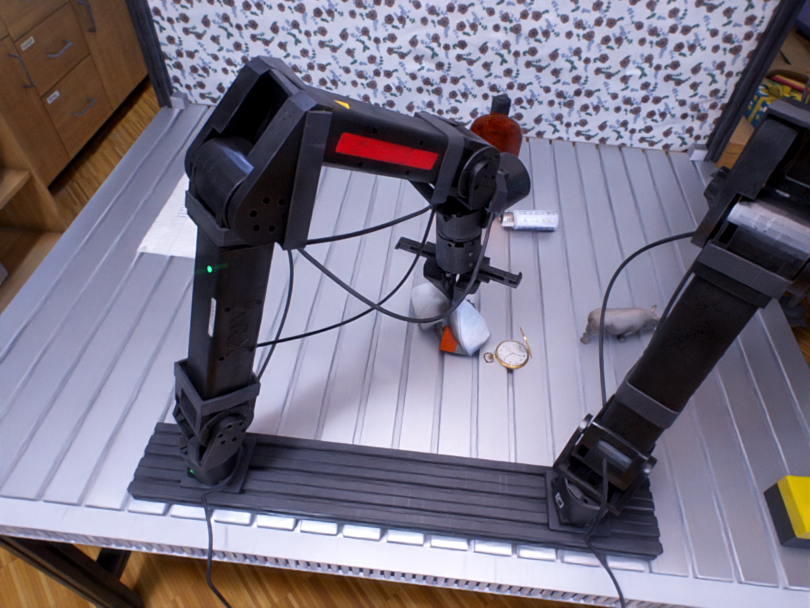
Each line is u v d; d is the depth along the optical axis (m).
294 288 0.889
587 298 0.909
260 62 0.411
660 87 1.111
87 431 0.707
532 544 0.636
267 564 0.654
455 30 1.066
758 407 0.800
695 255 0.993
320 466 0.661
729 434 0.755
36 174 1.744
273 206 0.407
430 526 0.624
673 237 0.515
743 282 0.409
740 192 0.395
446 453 0.714
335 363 0.811
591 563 0.634
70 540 0.659
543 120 1.189
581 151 1.196
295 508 0.627
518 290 0.912
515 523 0.634
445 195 0.556
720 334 0.440
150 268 0.901
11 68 1.902
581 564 0.636
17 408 0.723
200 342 0.504
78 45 2.227
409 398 0.765
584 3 1.008
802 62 1.567
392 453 0.677
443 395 0.771
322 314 0.856
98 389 0.755
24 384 0.757
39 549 0.891
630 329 0.823
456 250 0.664
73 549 0.984
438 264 0.709
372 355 0.824
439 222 0.644
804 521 0.624
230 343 0.497
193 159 0.418
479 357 0.818
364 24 1.073
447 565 0.627
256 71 0.405
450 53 1.100
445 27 1.063
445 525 0.623
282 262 0.926
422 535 0.644
